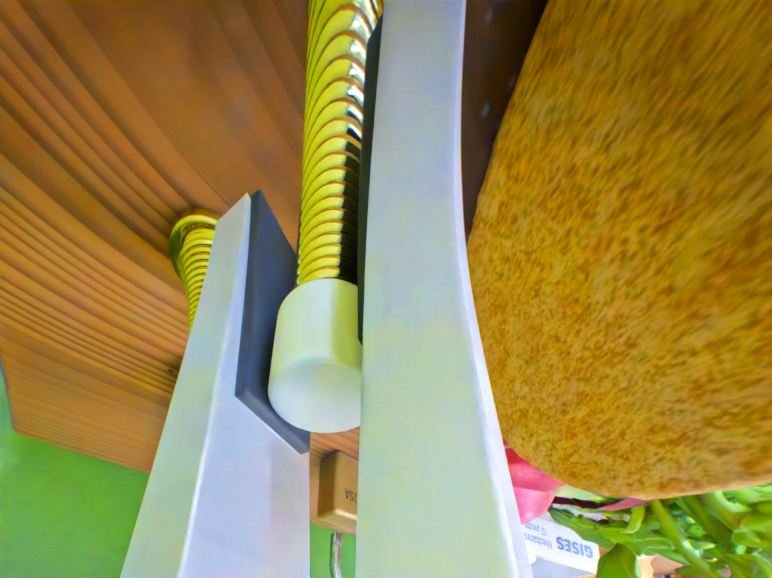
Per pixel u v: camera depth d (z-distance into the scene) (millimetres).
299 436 57
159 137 99
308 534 59
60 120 102
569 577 328
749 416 63
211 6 87
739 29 63
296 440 56
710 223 63
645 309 68
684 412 67
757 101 62
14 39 97
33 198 114
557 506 266
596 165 72
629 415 73
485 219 88
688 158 65
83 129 101
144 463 240
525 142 80
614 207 70
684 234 65
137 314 137
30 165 109
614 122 70
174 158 100
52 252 123
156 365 159
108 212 112
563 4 77
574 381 79
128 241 116
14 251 126
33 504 221
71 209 113
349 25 55
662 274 66
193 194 105
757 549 134
